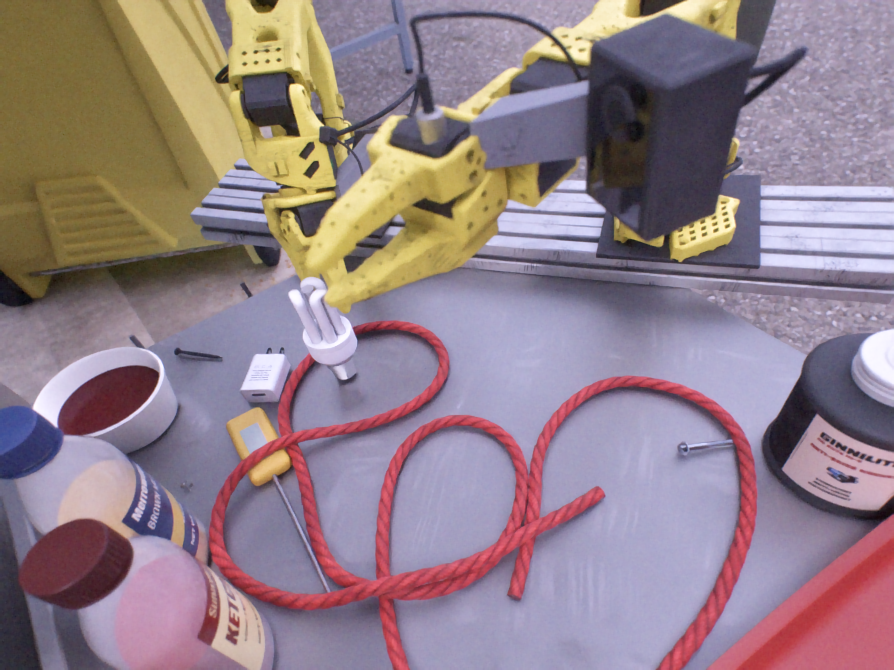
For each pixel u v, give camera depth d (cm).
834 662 38.4
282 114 45.5
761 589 41.5
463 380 55.5
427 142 25.2
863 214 57.5
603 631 40.8
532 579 43.3
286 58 45.3
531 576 43.4
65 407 55.5
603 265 60.9
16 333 201.8
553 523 44.1
